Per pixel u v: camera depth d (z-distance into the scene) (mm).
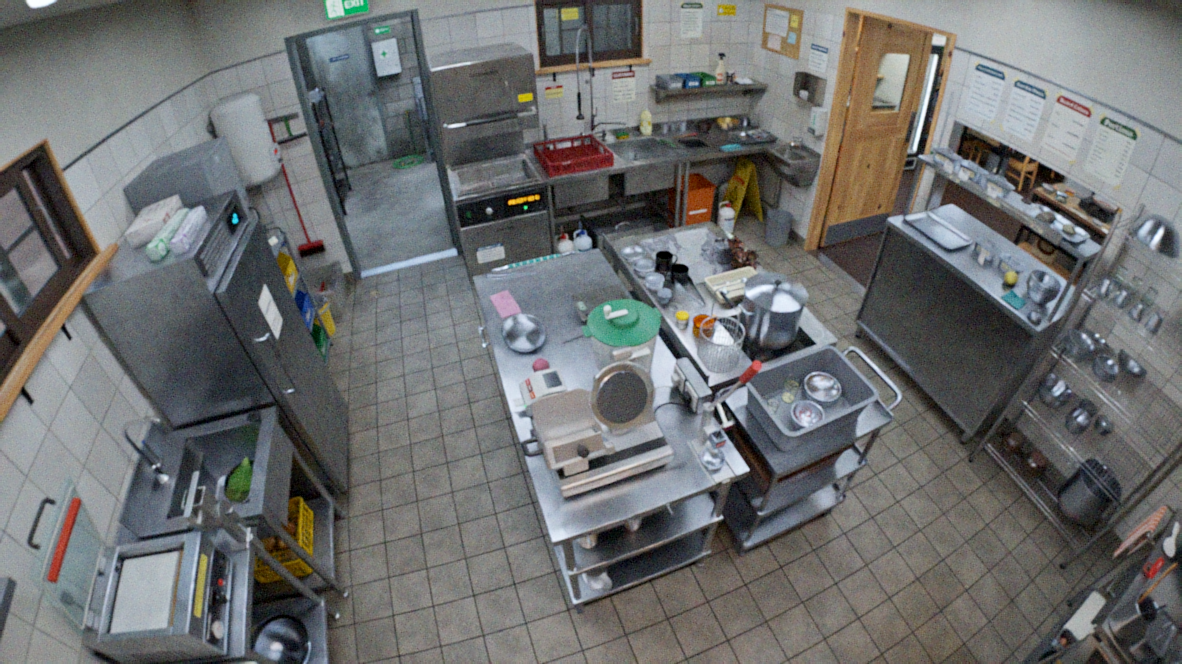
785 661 1756
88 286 1324
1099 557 1783
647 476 1607
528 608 2017
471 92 2891
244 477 1782
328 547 2043
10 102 955
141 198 1733
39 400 1024
